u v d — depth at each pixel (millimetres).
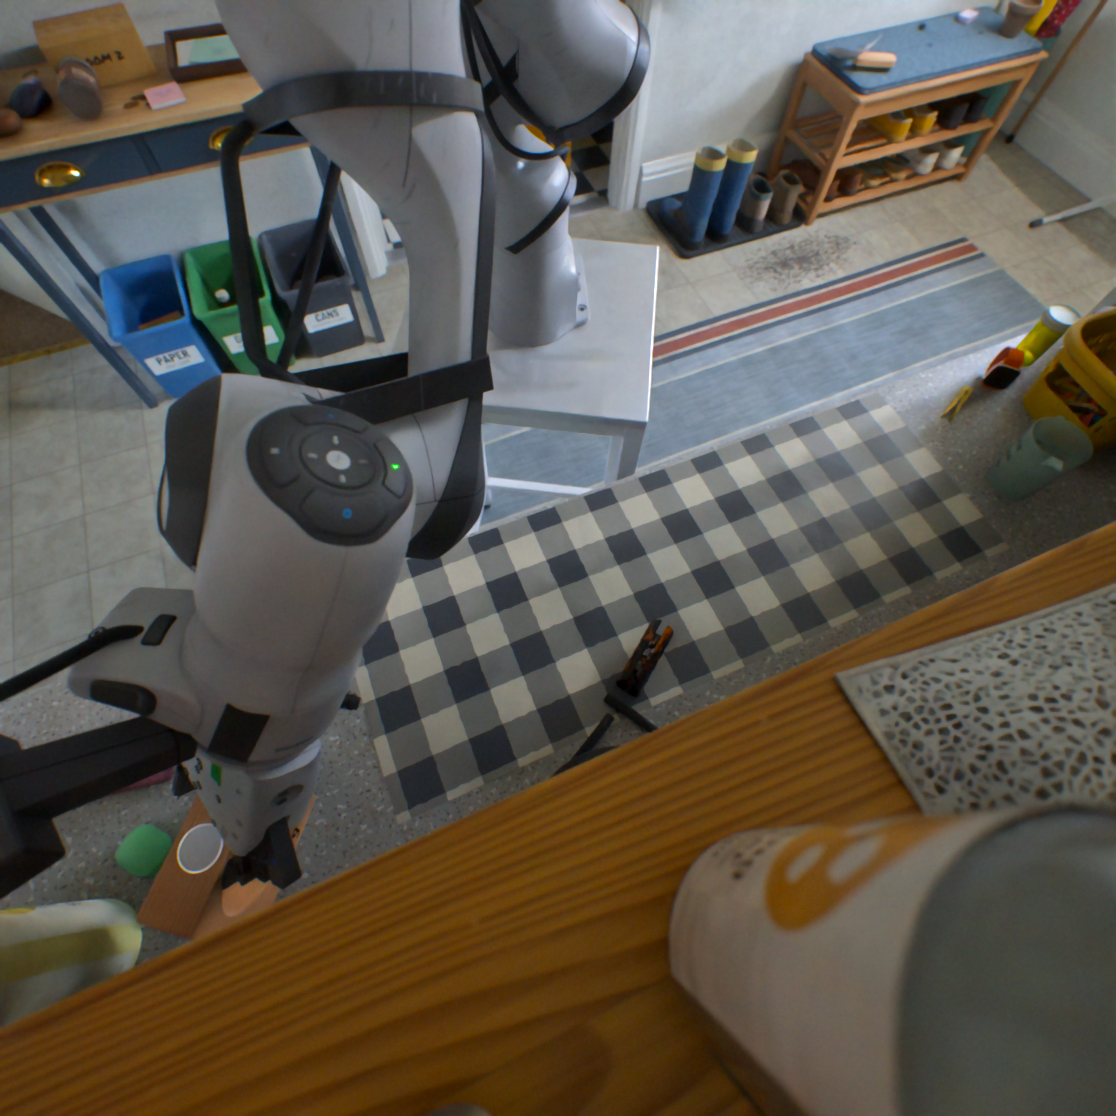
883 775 230
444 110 287
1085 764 197
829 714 240
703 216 2237
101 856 591
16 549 1733
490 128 644
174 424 289
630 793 226
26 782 259
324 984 197
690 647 696
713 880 170
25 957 434
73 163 1360
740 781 228
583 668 683
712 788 227
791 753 233
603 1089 186
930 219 2484
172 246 1917
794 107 2304
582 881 212
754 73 2216
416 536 362
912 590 734
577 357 887
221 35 1498
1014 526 778
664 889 211
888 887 88
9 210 1388
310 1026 192
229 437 272
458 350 346
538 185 704
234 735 299
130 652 300
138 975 198
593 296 947
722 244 2385
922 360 2118
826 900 102
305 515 232
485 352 358
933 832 93
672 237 2400
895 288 2285
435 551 381
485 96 596
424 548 375
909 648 253
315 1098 184
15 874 249
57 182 1356
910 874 86
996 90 2452
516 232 748
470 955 202
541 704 663
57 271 1830
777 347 2136
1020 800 197
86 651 286
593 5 548
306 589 241
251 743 303
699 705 667
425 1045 191
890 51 2130
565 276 835
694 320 2197
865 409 863
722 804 224
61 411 1963
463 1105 165
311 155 1858
